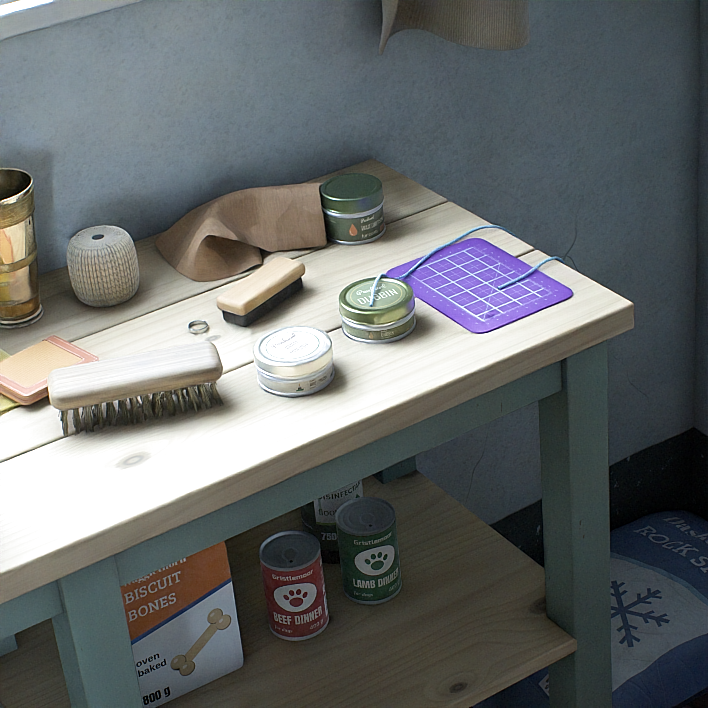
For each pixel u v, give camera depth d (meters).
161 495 1.575
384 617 2.083
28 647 2.093
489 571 2.141
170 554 1.643
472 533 2.211
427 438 1.770
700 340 2.645
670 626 2.430
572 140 2.352
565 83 2.306
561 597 2.012
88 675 1.634
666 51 2.384
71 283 1.901
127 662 1.654
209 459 1.619
